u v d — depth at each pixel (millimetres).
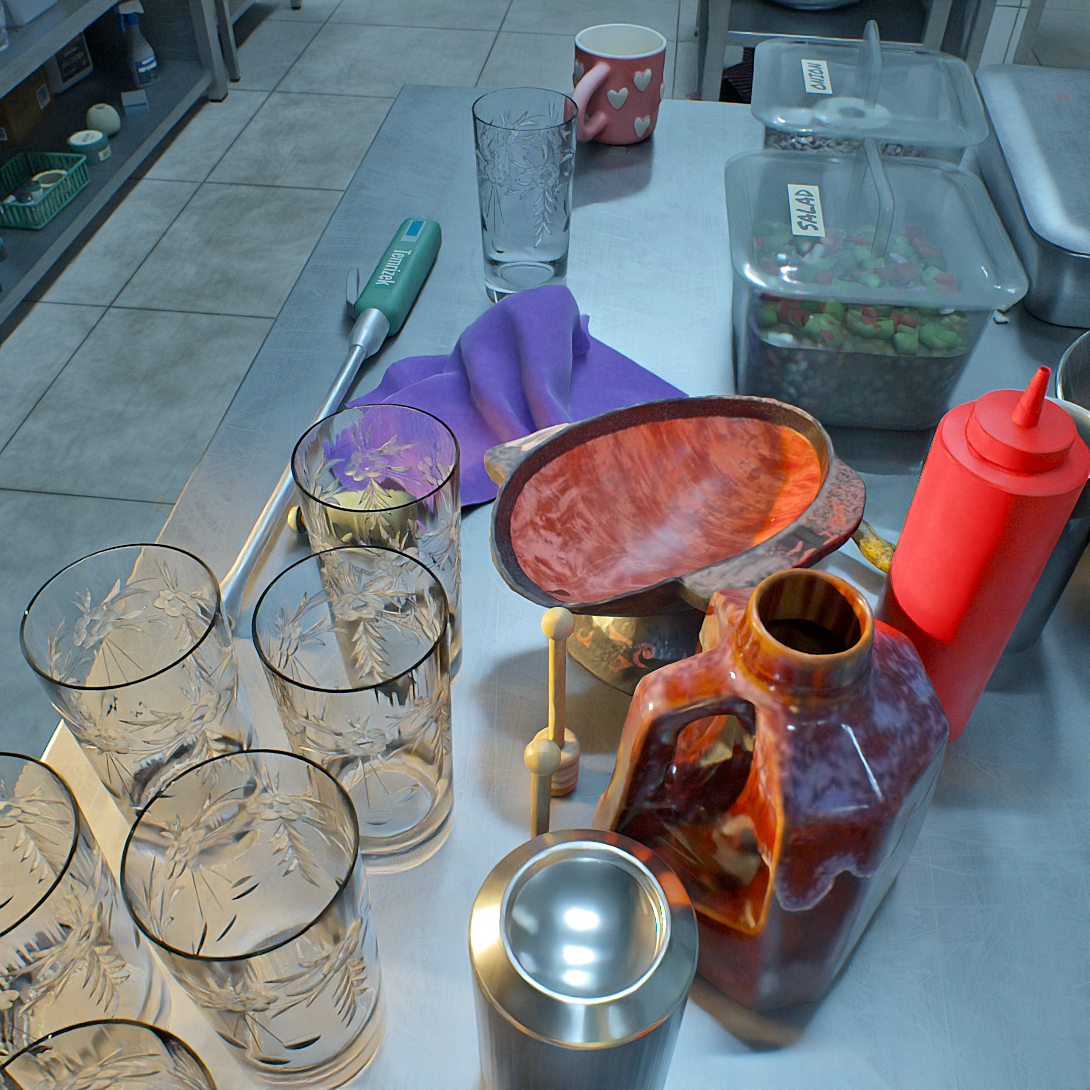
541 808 364
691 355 691
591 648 507
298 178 2755
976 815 453
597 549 489
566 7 3712
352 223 808
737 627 339
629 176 871
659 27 3586
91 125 2651
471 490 586
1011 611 412
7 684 1583
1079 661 514
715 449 521
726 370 680
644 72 862
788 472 503
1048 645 521
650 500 510
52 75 2836
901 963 407
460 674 503
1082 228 680
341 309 723
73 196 2448
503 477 468
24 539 1801
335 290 740
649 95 882
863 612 326
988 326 722
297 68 3283
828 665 311
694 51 3434
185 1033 384
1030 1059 382
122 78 2966
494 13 3657
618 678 497
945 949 411
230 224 2578
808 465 497
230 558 555
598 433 500
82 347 2204
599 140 906
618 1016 278
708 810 369
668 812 375
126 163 2592
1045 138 777
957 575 399
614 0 3773
